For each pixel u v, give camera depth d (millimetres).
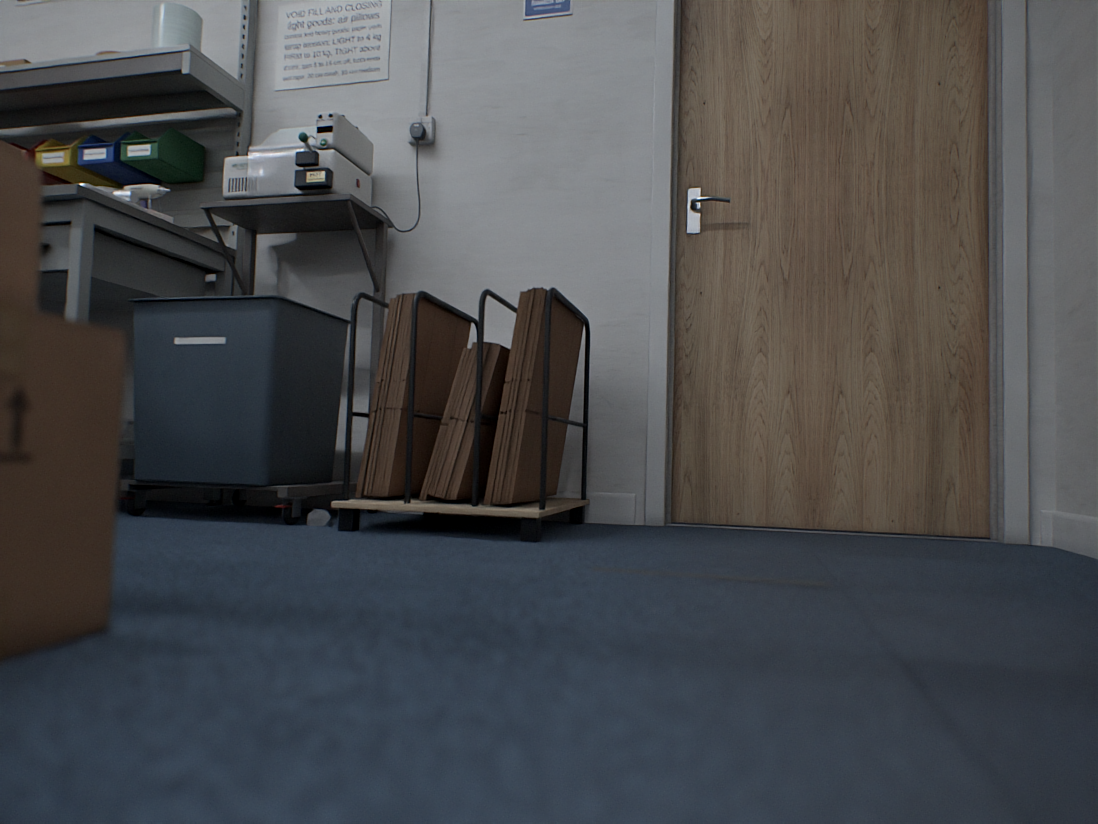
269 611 972
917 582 1375
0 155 765
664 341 2391
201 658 749
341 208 2423
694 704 653
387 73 2700
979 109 2295
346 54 2746
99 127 3001
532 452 2015
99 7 3038
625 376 2429
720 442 2420
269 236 2781
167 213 2843
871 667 789
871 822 447
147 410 2122
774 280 2410
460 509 1851
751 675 746
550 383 2085
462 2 2650
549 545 1774
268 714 598
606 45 2513
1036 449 2133
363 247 2439
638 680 718
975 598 1224
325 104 2758
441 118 2642
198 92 2782
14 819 421
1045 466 2125
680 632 923
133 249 2356
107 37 3018
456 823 431
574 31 2543
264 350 2035
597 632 910
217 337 2072
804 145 2414
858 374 2332
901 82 2354
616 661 783
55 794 452
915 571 1518
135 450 2129
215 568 1300
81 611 806
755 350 2411
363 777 488
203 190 2810
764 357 2403
